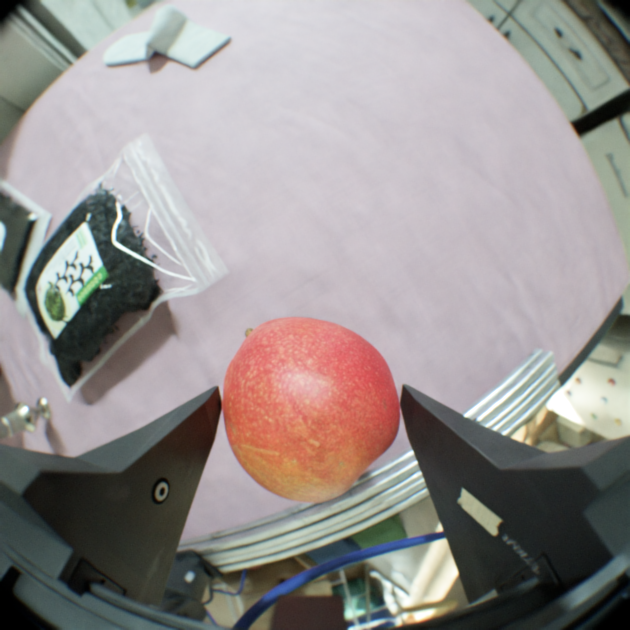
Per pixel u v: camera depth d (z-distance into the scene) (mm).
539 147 252
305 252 251
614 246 266
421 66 240
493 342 264
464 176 251
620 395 544
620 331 556
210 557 240
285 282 252
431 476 71
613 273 268
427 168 250
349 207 250
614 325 599
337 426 72
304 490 73
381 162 248
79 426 253
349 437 73
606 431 644
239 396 82
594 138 348
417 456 81
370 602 995
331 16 231
